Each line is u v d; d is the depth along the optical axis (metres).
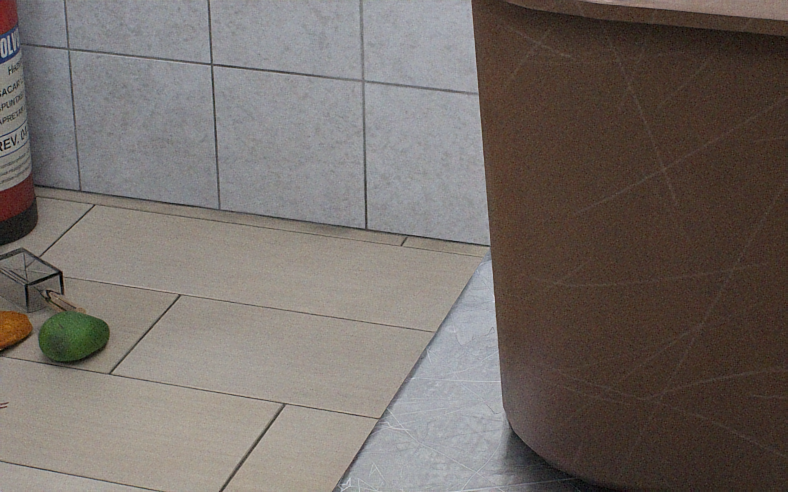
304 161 2.570
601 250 0.412
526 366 0.441
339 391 2.223
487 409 0.477
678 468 0.432
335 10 2.467
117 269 2.494
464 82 2.453
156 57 2.576
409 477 0.451
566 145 0.404
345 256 2.518
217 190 2.631
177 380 2.248
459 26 2.424
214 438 2.138
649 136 0.396
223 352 2.304
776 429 0.420
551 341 0.430
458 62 2.444
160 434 2.146
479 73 0.424
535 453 0.460
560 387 0.434
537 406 0.442
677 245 0.406
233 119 2.577
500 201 0.428
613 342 0.421
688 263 0.407
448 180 2.516
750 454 0.425
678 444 0.429
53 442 2.133
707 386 0.420
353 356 2.292
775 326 0.408
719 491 0.431
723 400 0.420
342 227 2.597
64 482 2.063
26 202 2.571
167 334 2.343
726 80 0.386
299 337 2.334
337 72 2.502
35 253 2.536
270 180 2.598
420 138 2.504
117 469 2.085
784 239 0.398
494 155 0.424
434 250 2.533
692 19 0.373
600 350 0.424
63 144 2.677
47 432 2.151
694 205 0.400
